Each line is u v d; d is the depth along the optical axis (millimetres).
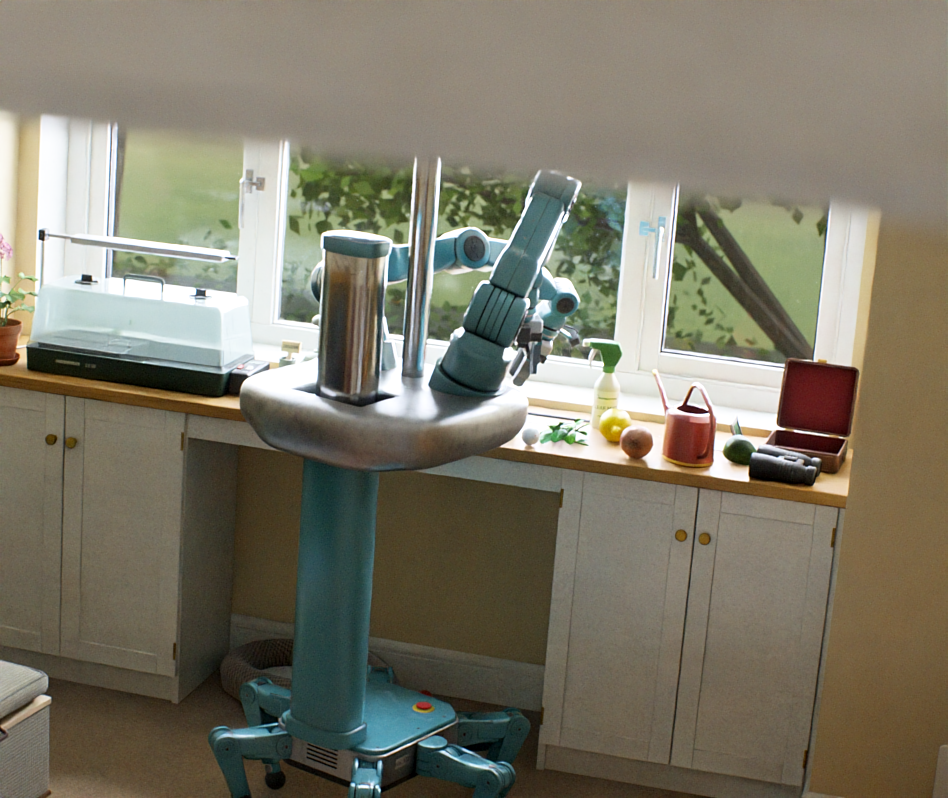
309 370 4454
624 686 4909
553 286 4828
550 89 537
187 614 5227
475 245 4698
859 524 4553
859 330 4971
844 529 4564
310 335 5513
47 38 570
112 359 5115
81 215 5615
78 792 4704
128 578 5191
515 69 536
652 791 4946
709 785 4930
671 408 4828
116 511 5161
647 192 579
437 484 5328
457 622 5391
